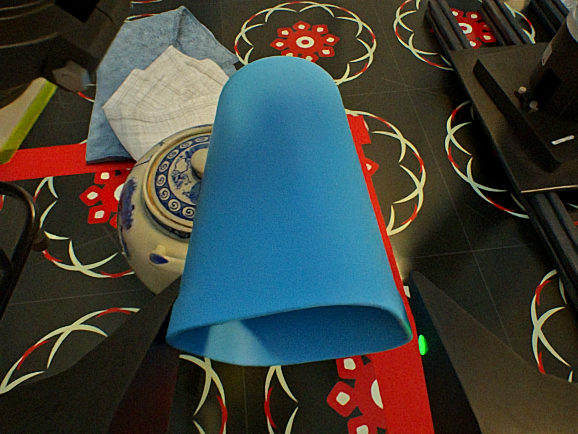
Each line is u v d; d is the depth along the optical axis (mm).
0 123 96
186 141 261
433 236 342
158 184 243
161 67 394
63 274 329
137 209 245
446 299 109
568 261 308
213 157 129
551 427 73
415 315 119
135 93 381
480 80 403
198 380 285
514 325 302
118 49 425
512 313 307
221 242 107
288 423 270
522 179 340
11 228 353
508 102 371
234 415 273
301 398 278
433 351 101
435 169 380
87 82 81
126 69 404
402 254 334
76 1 86
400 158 387
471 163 383
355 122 412
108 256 337
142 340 101
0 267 141
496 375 84
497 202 359
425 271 326
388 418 270
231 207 112
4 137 96
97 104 407
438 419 99
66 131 413
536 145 349
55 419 80
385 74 451
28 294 321
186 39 455
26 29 69
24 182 379
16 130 105
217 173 123
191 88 392
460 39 451
